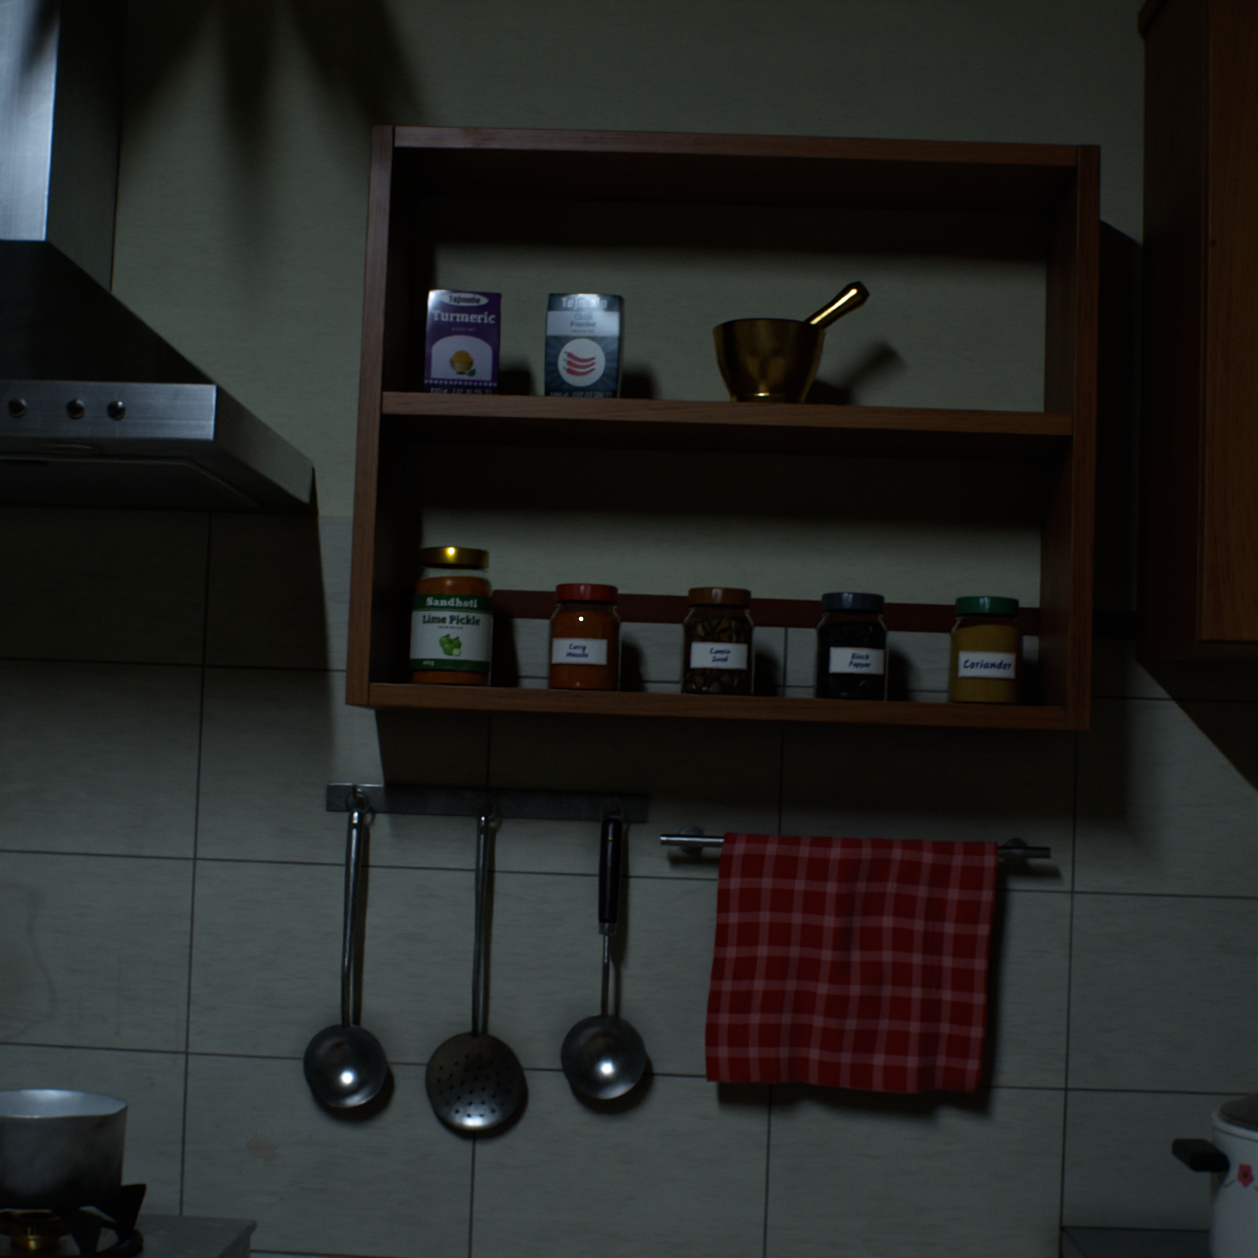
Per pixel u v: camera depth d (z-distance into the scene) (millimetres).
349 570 2292
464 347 2156
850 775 2260
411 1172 2251
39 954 2279
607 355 2148
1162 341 2166
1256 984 2232
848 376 2293
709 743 2267
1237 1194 1877
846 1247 2231
